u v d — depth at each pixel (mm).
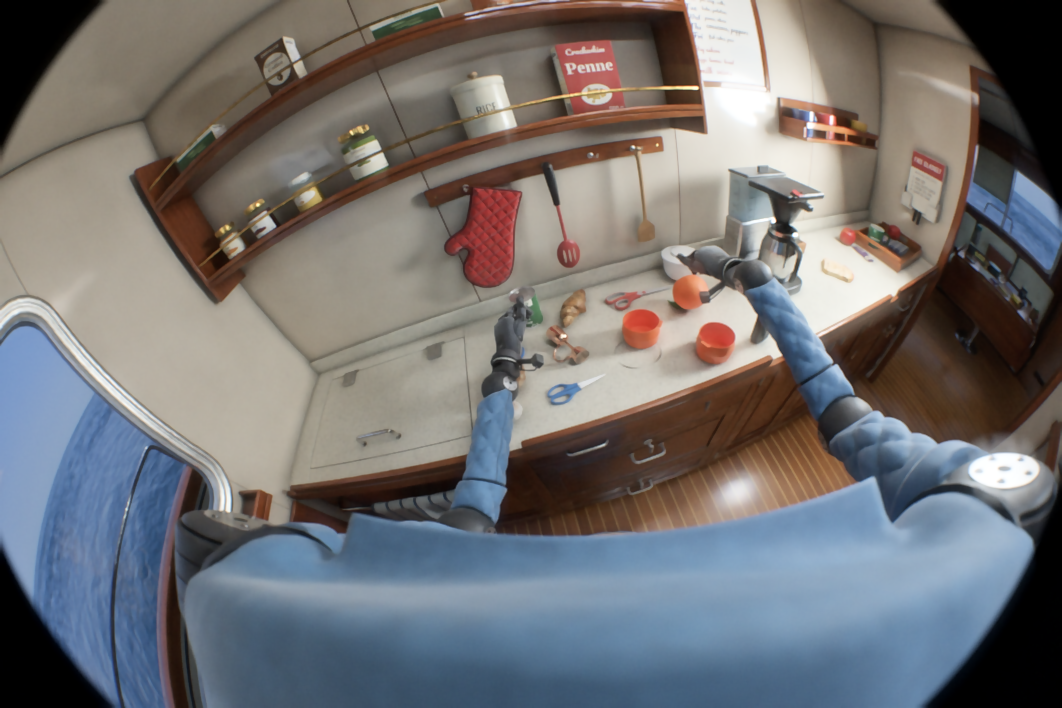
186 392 462
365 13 322
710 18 363
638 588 69
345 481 630
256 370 727
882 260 663
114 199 240
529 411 698
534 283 946
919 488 77
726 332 655
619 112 489
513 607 61
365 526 143
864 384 1142
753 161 705
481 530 377
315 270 768
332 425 821
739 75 488
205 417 500
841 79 397
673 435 837
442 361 894
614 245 890
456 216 753
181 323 483
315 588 84
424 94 513
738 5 304
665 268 868
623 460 882
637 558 102
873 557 51
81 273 184
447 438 699
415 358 937
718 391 603
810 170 716
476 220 720
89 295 211
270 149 497
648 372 685
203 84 284
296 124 478
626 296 878
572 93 495
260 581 79
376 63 388
